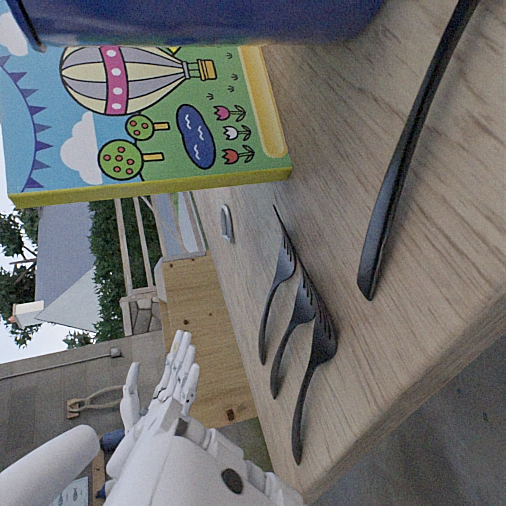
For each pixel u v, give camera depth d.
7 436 3.534
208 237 0.614
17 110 0.238
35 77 0.247
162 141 0.252
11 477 0.103
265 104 0.277
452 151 0.138
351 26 0.167
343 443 0.256
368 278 0.190
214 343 1.237
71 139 0.240
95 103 0.250
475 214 0.132
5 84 0.242
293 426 0.320
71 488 3.337
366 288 0.195
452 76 0.133
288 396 0.349
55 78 0.249
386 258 0.182
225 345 1.245
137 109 0.255
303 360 0.301
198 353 1.222
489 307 0.136
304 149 0.246
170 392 0.496
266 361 0.400
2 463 3.413
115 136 0.246
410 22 0.148
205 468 0.088
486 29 0.121
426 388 0.193
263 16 0.151
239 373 1.249
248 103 0.274
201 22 0.147
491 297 0.132
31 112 0.240
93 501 3.285
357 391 0.227
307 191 0.250
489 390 1.137
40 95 0.244
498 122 0.120
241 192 0.397
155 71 0.266
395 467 1.662
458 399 1.257
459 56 0.130
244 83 0.278
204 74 0.274
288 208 0.285
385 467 1.738
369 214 0.189
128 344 4.171
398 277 0.176
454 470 1.330
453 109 0.135
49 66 0.251
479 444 1.208
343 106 0.198
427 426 1.422
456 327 0.148
